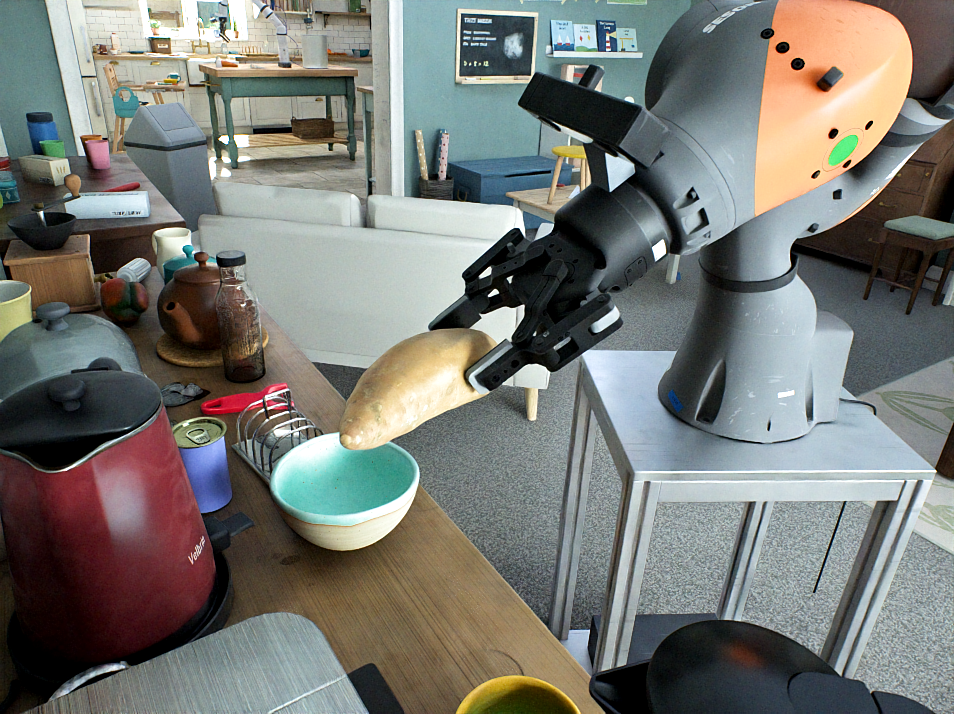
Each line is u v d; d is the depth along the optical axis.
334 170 6.847
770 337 0.964
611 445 1.048
